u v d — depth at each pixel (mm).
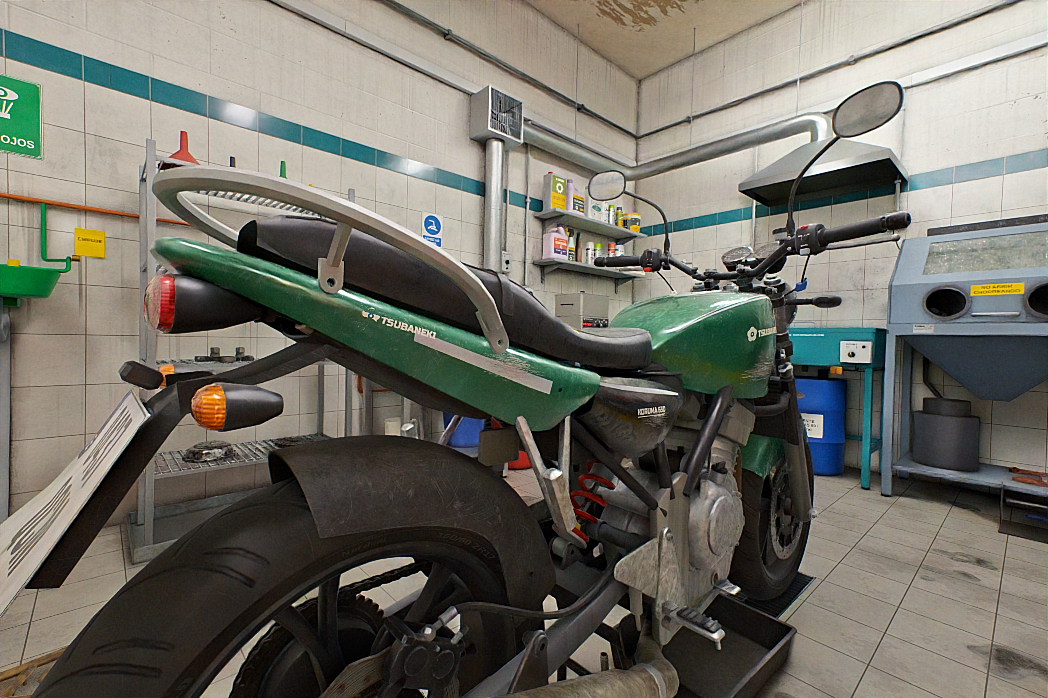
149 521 1678
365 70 2615
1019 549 1936
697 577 981
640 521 968
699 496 926
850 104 971
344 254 478
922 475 2875
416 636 534
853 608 1459
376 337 484
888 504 2422
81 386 1871
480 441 741
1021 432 2579
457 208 3046
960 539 2013
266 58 2283
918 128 2905
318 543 479
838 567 1721
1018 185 2593
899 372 2954
